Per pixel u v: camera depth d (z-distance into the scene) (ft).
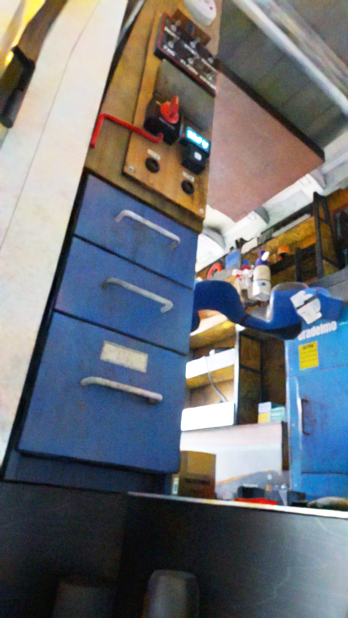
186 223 2.854
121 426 2.079
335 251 7.610
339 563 0.969
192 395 10.218
